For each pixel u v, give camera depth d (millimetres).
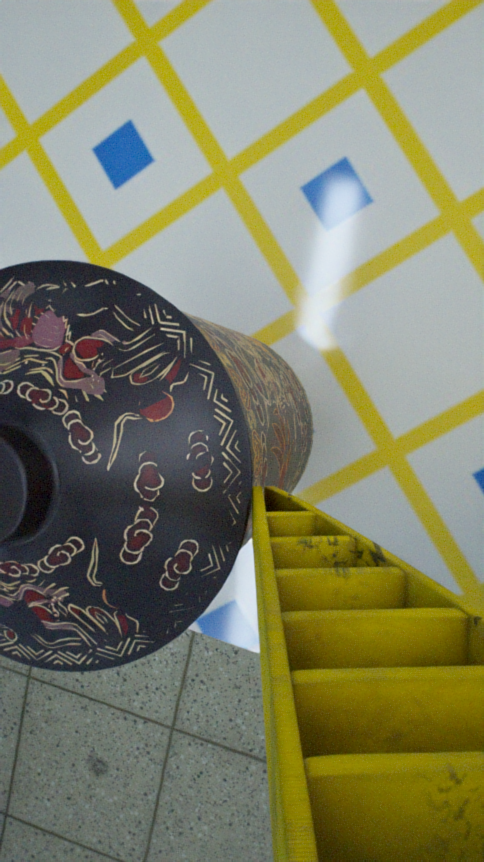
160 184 260
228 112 252
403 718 71
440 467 243
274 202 250
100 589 132
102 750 1297
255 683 1210
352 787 56
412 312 241
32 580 130
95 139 265
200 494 131
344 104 241
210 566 134
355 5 238
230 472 131
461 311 237
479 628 82
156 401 129
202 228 258
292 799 53
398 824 57
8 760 1352
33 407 125
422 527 246
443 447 242
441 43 232
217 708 1232
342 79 241
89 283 135
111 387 127
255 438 150
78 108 266
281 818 52
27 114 272
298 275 250
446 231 236
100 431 125
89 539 127
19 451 116
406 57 235
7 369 129
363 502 251
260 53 247
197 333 132
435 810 57
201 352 131
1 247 279
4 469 116
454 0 230
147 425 127
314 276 249
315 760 58
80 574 129
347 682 70
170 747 1261
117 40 260
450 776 56
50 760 1328
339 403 250
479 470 240
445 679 70
